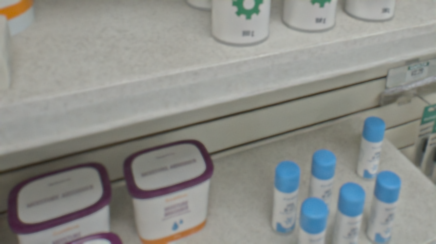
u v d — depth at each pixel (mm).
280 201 704
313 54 517
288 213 711
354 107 1012
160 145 730
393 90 1044
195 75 454
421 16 606
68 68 433
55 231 597
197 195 685
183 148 729
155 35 506
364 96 1014
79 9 554
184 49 482
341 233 678
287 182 687
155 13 558
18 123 389
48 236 595
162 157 708
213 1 493
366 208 790
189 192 673
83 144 738
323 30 540
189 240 709
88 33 499
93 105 415
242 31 488
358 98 1007
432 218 780
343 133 972
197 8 576
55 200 619
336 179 848
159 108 448
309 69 522
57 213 600
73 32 499
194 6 577
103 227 641
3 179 696
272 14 579
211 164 699
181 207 678
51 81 412
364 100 1019
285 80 511
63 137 406
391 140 1119
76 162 743
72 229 609
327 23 541
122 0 587
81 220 611
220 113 844
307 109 946
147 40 494
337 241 689
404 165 895
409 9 625
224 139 871
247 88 490
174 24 534
